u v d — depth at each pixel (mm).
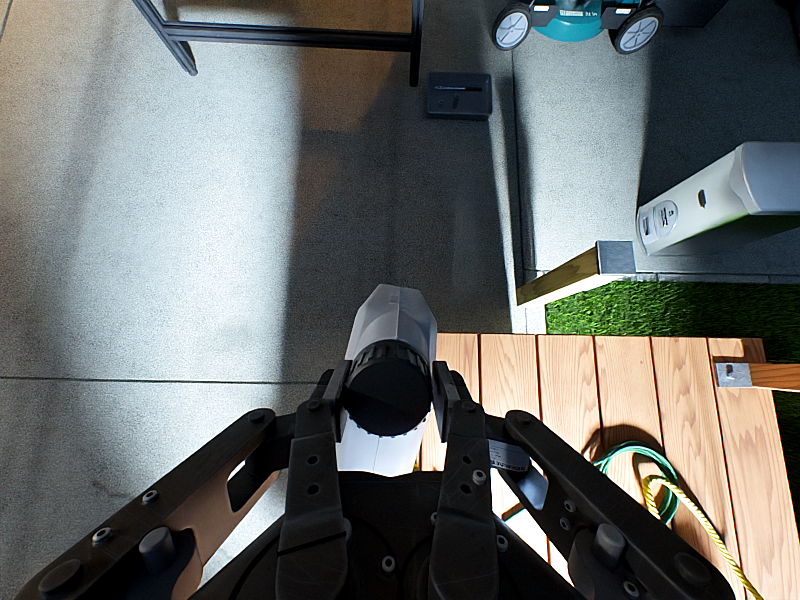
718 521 398
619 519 65
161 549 58
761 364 415
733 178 999
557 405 420
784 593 385
